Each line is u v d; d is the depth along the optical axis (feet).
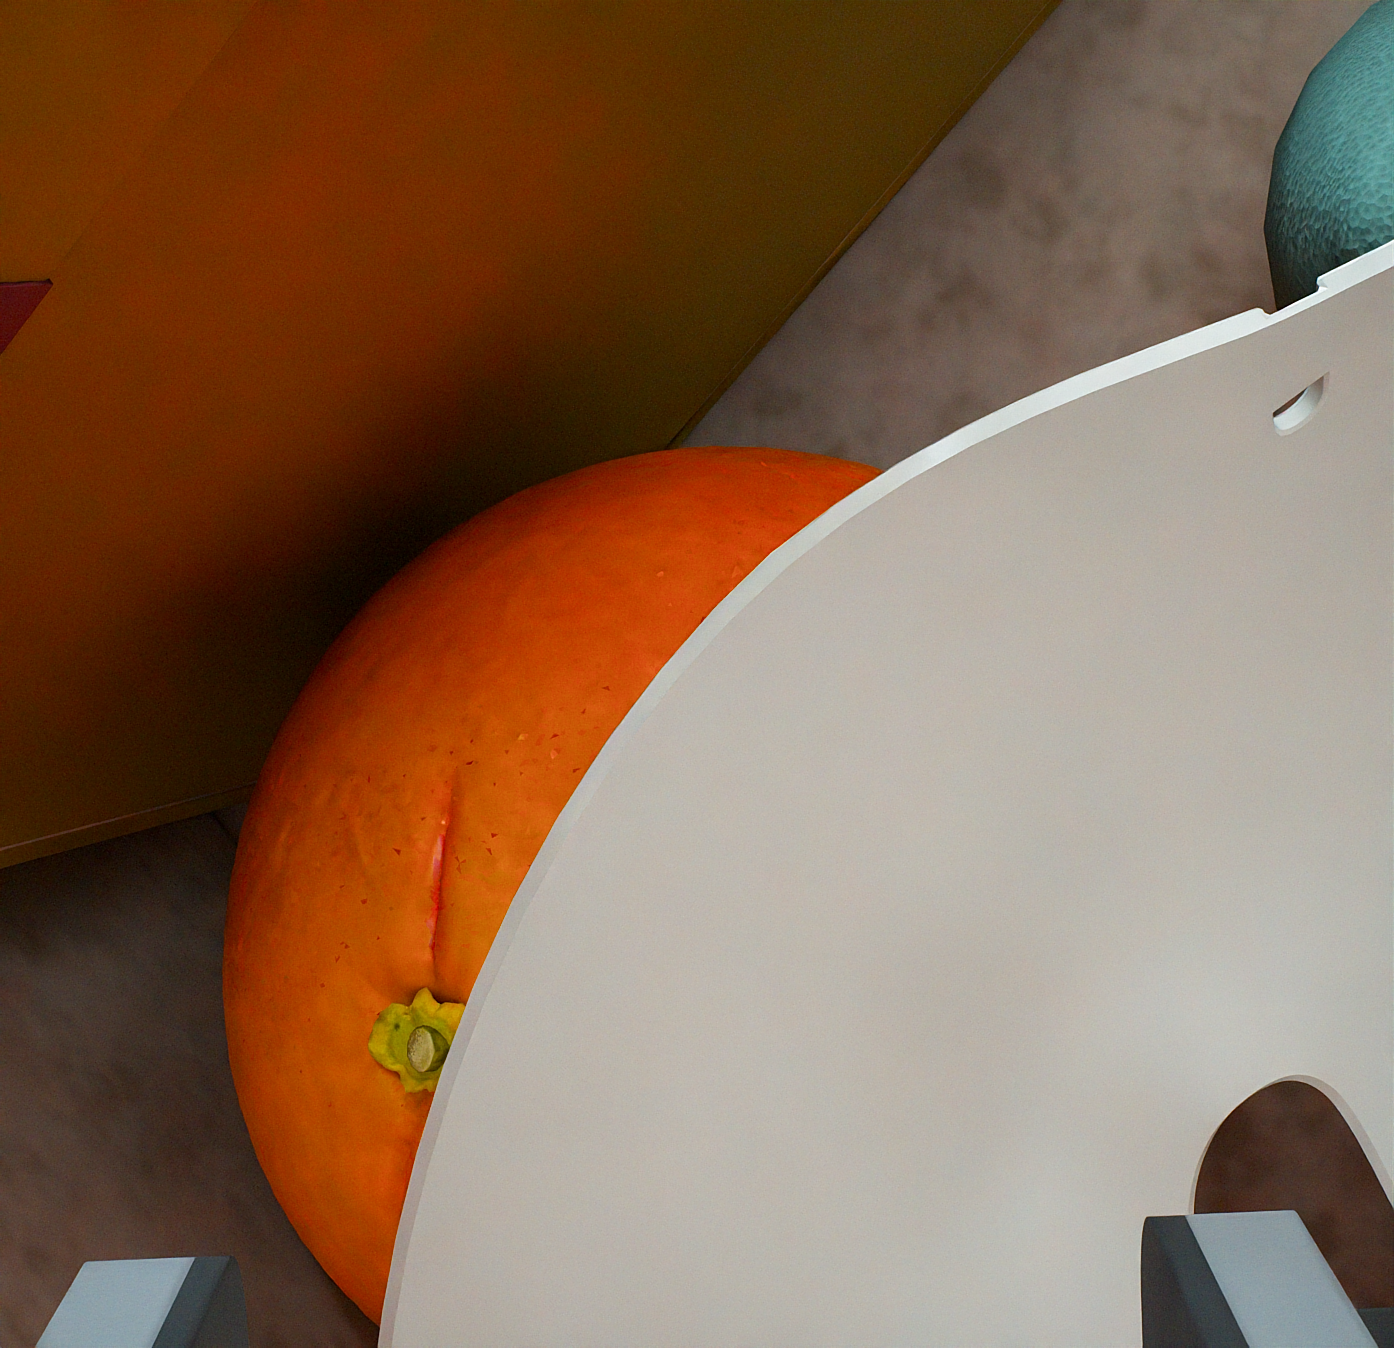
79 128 0.645
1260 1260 0.525
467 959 0.846
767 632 0.687
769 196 0.972
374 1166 0.870
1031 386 1.038
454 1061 0.700
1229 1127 1.035
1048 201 1.030
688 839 0.707
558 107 0.825
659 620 0.866
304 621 0.971
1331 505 0.778
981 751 0.750
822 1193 0.801
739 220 0.970
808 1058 0.772
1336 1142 1.022
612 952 0.710
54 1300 0.954
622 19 0.813
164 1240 1.002
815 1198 0.800
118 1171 1.010
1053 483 0.704
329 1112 0.878
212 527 0.873
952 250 1.044
